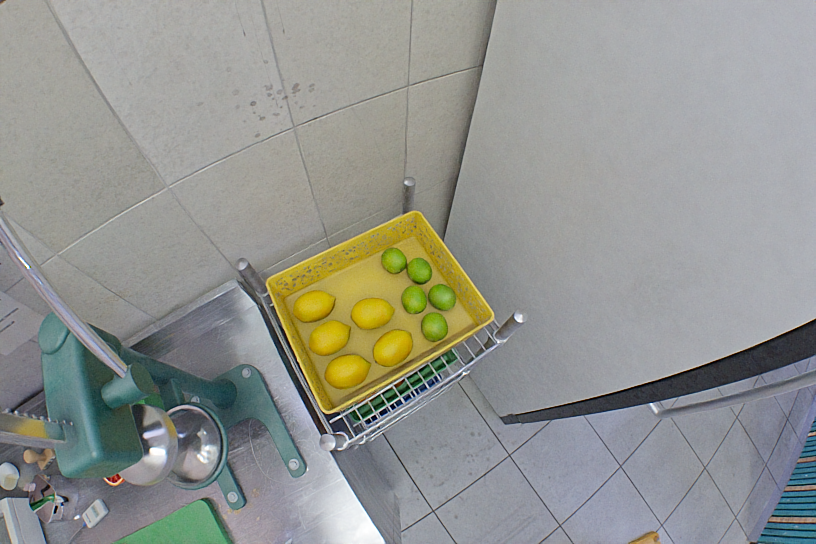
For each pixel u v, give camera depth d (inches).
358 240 24.82
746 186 9.83
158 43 10.22
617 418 53.86
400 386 35.74
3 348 13.98
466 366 23.63
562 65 14.91
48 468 18.45
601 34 12.16
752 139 8.82
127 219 15.37
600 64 13.10
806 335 9.10
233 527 19.00
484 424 53.63
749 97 8.19
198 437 15.11
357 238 24.55
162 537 17.33
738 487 45.29
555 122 17.36
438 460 50.69
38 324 15.23
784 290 9.65
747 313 11.69
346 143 21.18
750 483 45.27
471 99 24.32
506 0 15.26
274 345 25.72
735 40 7.56
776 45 6.34
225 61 12.65
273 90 15.28
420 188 30.53
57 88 8.60
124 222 15.36
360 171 24.15
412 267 25.28
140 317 21.51
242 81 13.92
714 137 10.21
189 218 18.19
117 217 14.85
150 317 22.23
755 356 11.88
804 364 57.37
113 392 9.24
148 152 13.56
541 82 16.66
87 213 13.41
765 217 9.54
